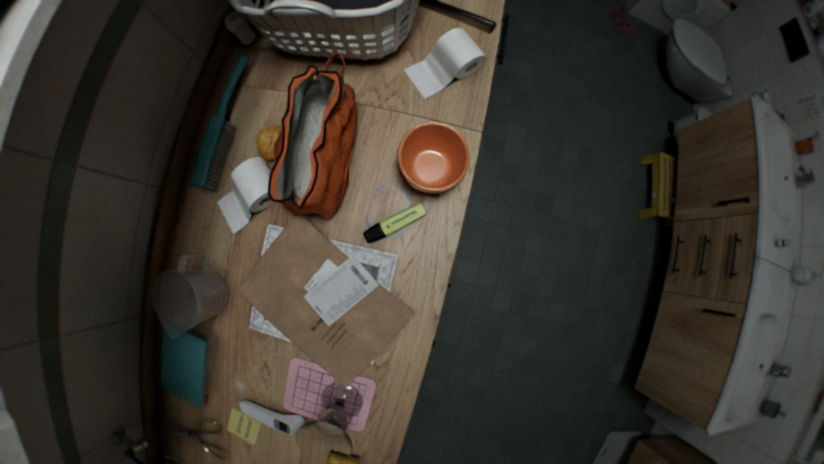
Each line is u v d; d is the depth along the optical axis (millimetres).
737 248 802
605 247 1531
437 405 1478
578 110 1586
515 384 1483
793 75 676
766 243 672
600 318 1503
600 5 1645
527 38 1619
